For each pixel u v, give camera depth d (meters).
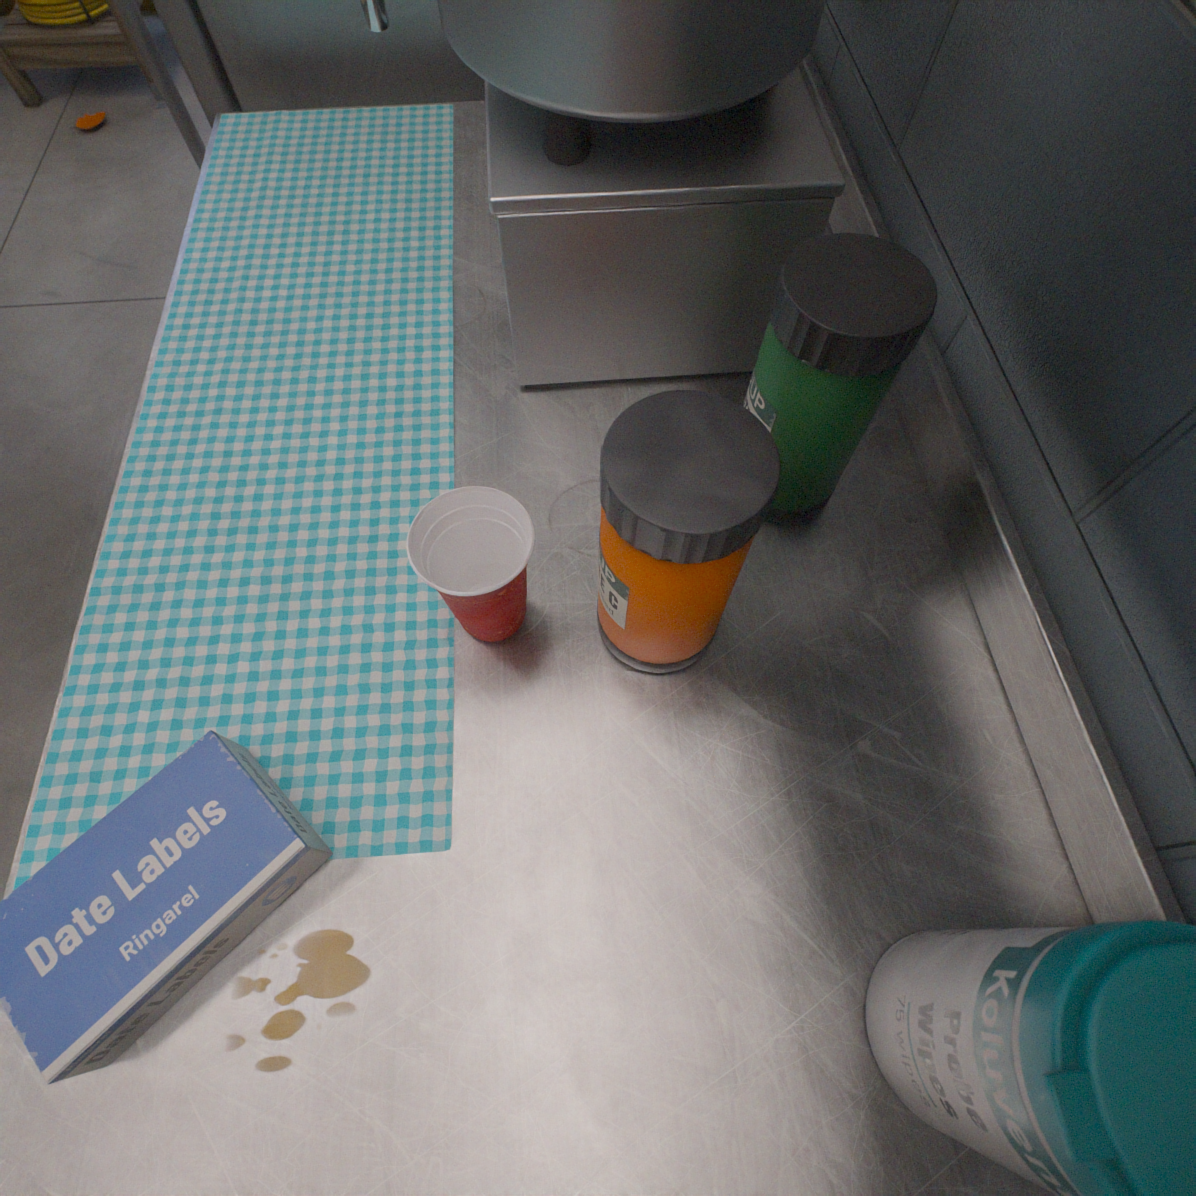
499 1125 0.381
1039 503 0.472
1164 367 0.369
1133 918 0.396
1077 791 0.432
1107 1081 0.227
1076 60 0.411
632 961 0.418
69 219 2.108
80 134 2.306
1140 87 0.370
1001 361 0.499
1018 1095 0.259
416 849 0.445
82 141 2.288
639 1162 0.374
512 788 0.464
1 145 2.275
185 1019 0.403
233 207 0.736
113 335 1.888
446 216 0.732
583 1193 0.368
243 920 0.400
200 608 0.522
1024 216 0.465
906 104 0.598
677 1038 0.400
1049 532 0.464
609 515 0.356
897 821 0.456
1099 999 0.239
